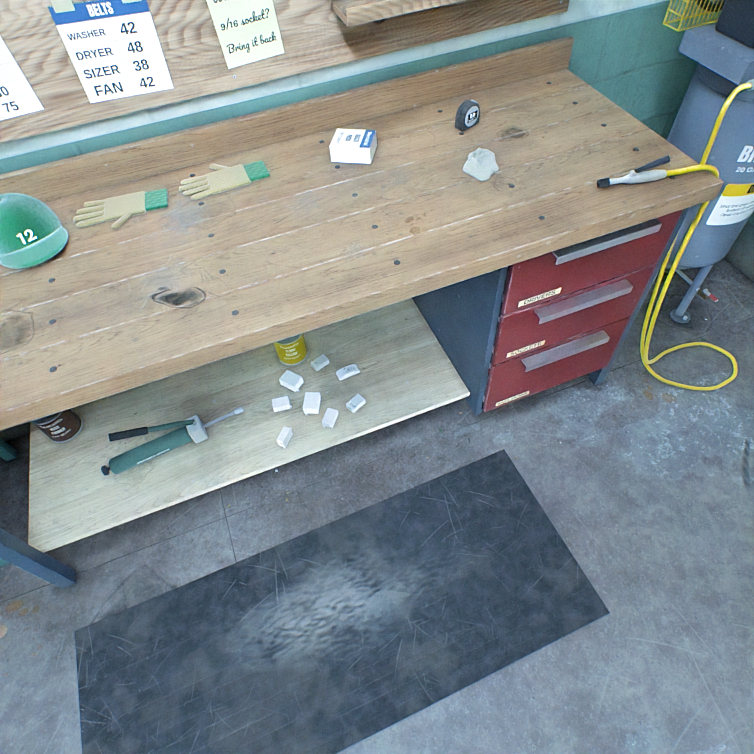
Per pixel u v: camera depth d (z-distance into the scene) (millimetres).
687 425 1905
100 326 1110
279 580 1654
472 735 1393
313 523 1763
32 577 1706
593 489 1781
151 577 1685
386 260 1185
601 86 1818
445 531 1718
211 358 1090
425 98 1567
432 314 1918
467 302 1564
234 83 1362
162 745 1413
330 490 1830
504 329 1470
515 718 1410
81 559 1733
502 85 1630
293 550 1707
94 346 1077
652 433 1894
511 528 1712
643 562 1631
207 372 1928
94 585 1680
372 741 1397
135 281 1188
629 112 1951
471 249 1191
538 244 1205
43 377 1036
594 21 1627
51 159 1354
